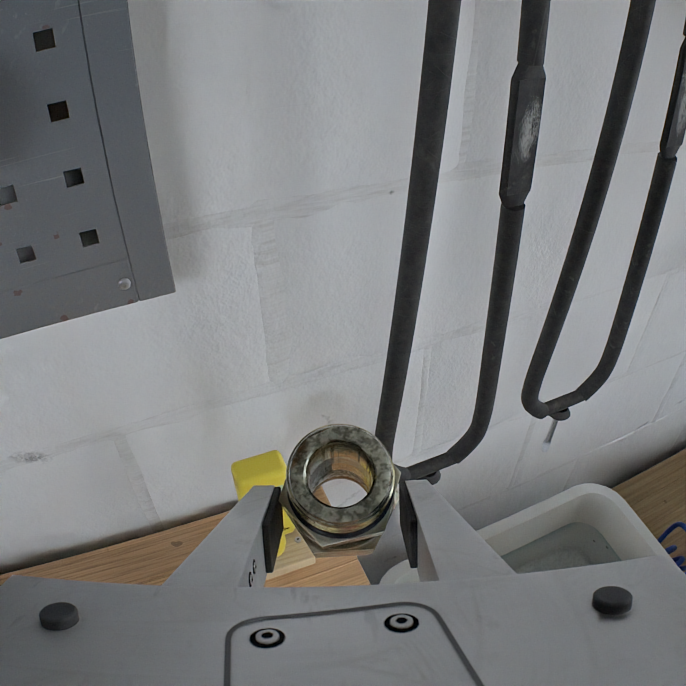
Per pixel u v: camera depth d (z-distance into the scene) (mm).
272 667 68
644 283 608
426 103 279
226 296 405
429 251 455
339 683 64
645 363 726
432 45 260
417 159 300
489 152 417
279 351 457
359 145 370
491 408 472
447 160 405
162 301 386
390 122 368
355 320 471
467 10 335
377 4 313
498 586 86
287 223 389
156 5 267
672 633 67
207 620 79
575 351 633
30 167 273
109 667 65
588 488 748
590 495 746
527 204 464
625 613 74
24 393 382
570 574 88
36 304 323
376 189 398
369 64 336
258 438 510
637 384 759
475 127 398
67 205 295
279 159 357
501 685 62
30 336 358
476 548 129
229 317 418
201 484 519
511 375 613
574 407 716
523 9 269
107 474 465
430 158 298
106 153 287
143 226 323
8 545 469
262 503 166
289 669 67
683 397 869
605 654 65
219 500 543
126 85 269
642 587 80
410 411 574
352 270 437
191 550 496
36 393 386
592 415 754
